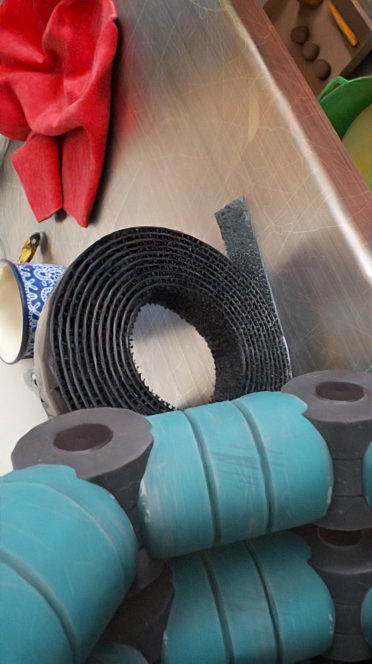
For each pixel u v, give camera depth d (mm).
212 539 108
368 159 873
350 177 300
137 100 416
